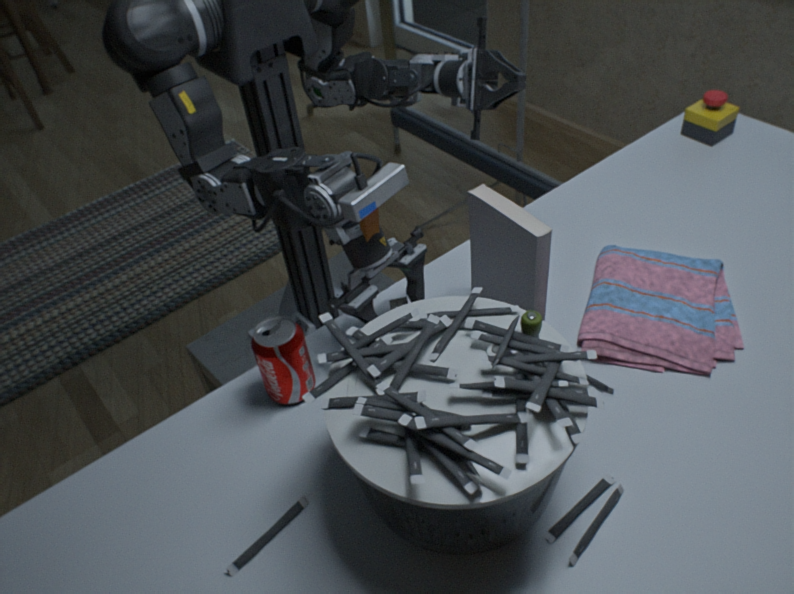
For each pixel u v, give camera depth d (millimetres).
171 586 720
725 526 719
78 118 3365
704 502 740
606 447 801
